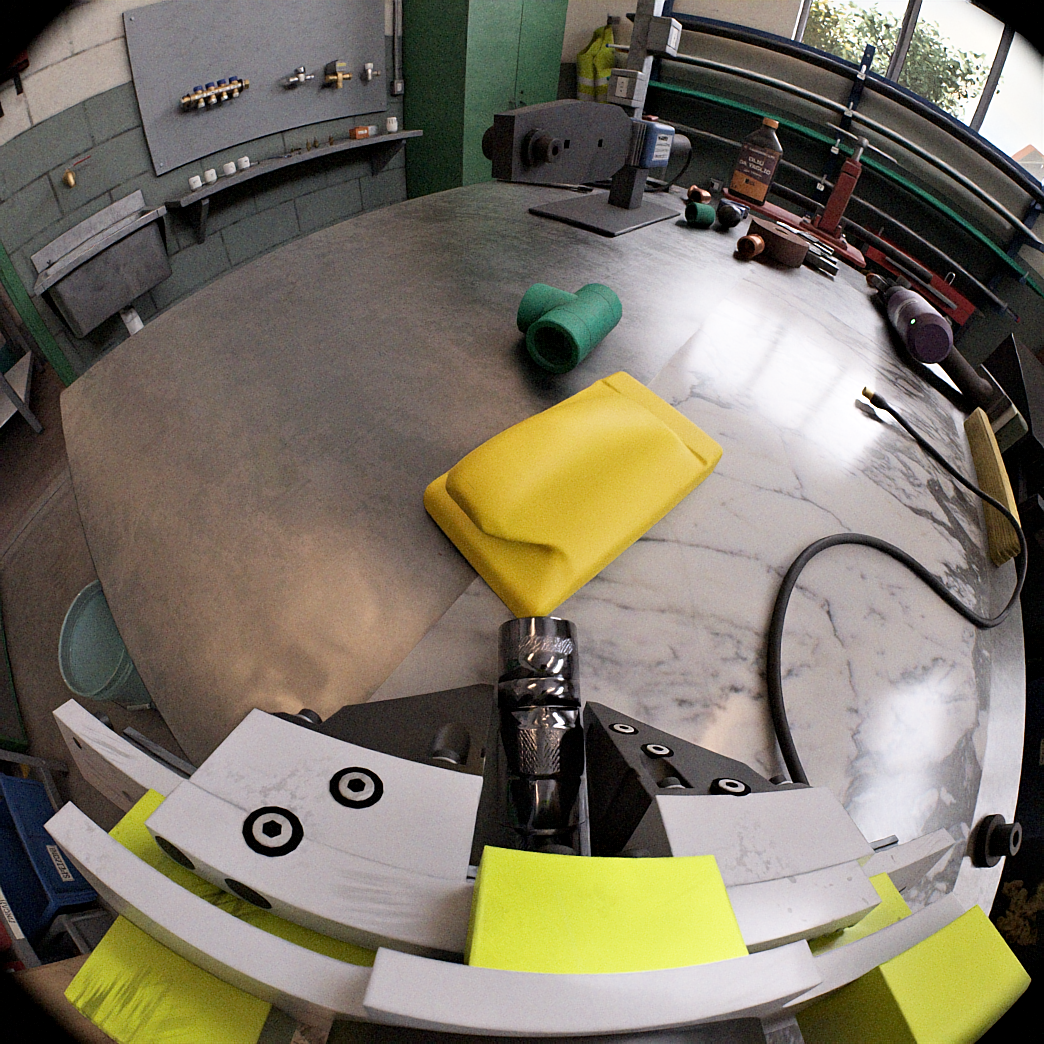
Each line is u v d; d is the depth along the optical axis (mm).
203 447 178
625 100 509
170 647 122
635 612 148
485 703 102
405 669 130
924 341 300
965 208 966
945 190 991
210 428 186
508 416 202
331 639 135
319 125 1148
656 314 280
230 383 207
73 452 169
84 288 630
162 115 583
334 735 60
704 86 1439
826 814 51
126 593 129
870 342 334
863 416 243
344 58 932
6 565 823
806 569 164
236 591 140
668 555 162
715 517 175
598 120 286
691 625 146
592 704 119
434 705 91
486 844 101
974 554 182
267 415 193
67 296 589
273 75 788
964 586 166
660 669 137
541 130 241
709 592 155
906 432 244
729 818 52
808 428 221
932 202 967
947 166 797
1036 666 648
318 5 624
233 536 152
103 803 551
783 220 702
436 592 149
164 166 745
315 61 858
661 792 62
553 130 258
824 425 226
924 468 222
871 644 144
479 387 213
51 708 634
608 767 85
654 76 1507
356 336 235
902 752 115
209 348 228
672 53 416
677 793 61
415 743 67
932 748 114
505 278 290
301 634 135
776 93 1235
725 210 471
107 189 618
